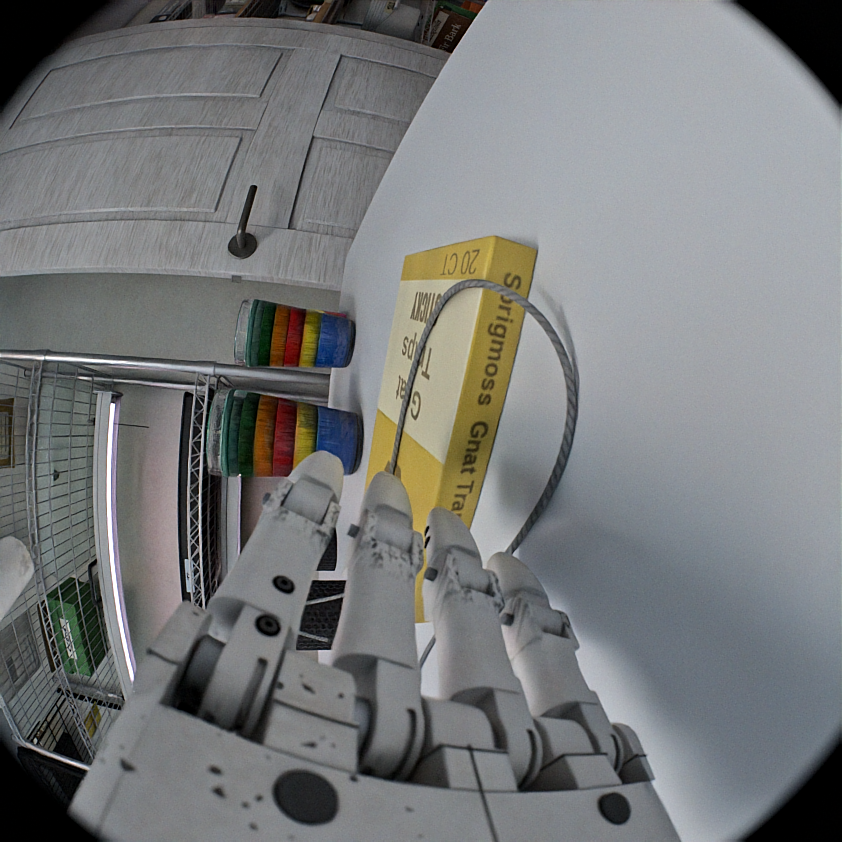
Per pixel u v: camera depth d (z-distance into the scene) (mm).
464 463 140
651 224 75
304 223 746
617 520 83
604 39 76
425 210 246
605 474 89
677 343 71
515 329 128
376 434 235
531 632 74
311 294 1257
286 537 64
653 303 77
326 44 740
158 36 548
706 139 55
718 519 58
